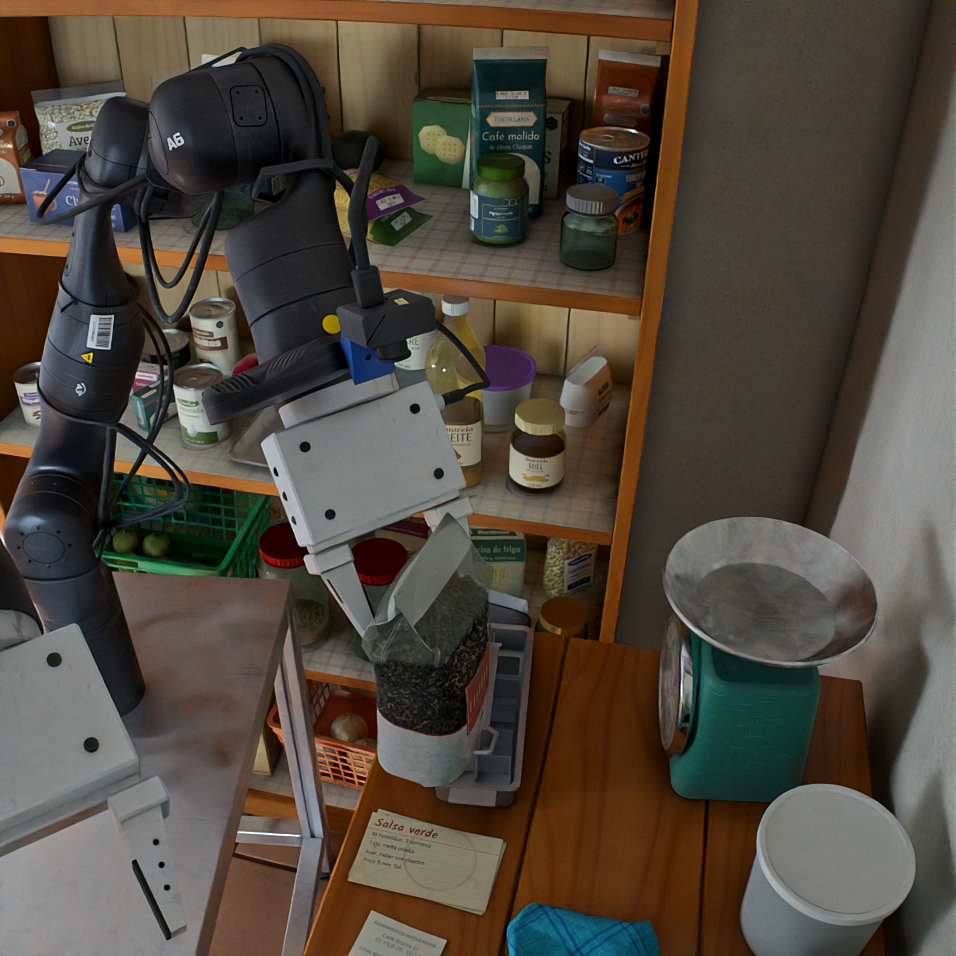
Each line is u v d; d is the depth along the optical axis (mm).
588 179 1197
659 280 1064
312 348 499
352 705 2013
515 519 1313
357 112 1418
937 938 747
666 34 915
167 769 1121
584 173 1199
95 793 376
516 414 1305
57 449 1013
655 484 1739
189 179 551
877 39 1237
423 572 520
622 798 940
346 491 556
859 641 811
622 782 955
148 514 1066
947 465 935
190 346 1670
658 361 1594
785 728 875
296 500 546
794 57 1275
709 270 1483
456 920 834
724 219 1431
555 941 808
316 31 1357
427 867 873
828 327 1496
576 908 845
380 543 1556
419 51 1348
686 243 1466
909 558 1023
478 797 898
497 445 1449
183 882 1005
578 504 1340
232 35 1383
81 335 883
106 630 1104
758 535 939
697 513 1757
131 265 1656
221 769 1125
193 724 1176
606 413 1524
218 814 1075
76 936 947
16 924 952
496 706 995
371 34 1345
